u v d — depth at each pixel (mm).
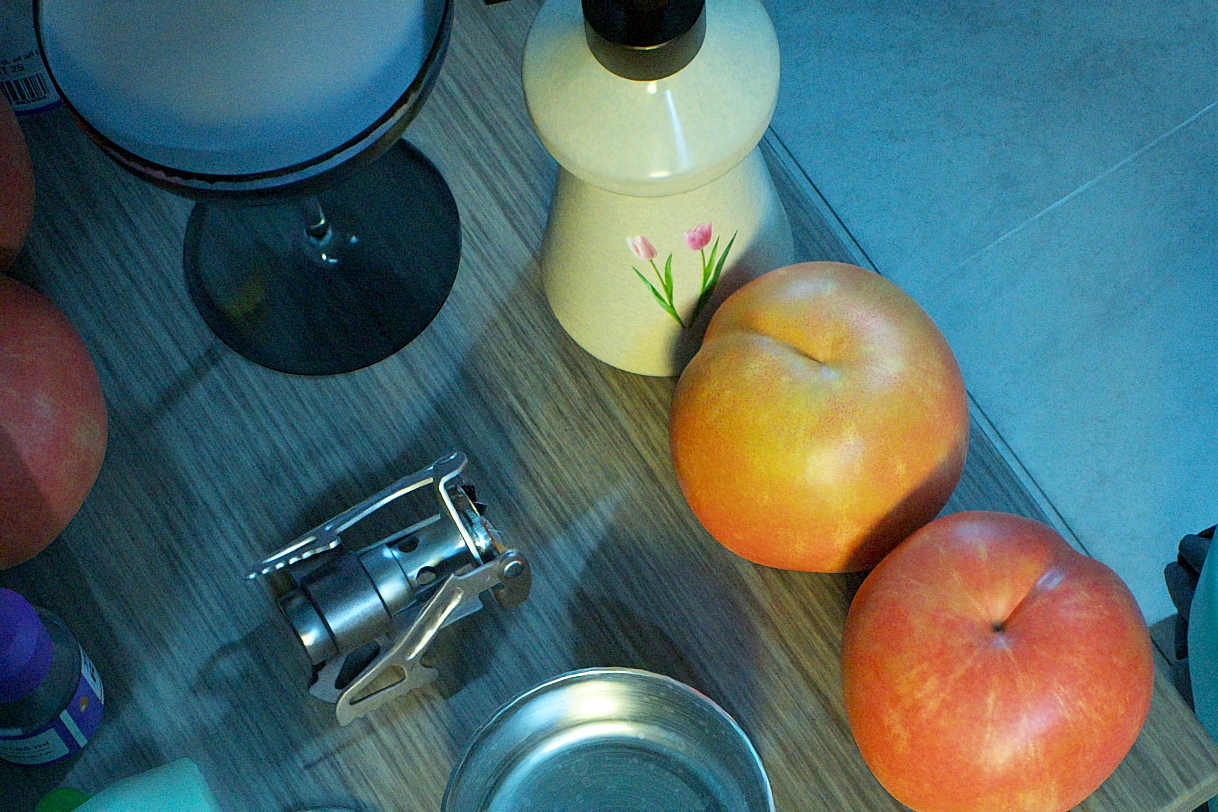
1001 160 1864
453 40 944
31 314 852
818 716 874
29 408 843
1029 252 1845
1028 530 814
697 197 825
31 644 828
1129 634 807
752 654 881
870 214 1859
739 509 840
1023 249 1846
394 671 886
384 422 909
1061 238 1846
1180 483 1796
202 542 901
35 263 931
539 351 912
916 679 802
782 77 1889
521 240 923
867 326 829
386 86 791
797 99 1884
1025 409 1816
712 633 884
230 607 895
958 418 840
